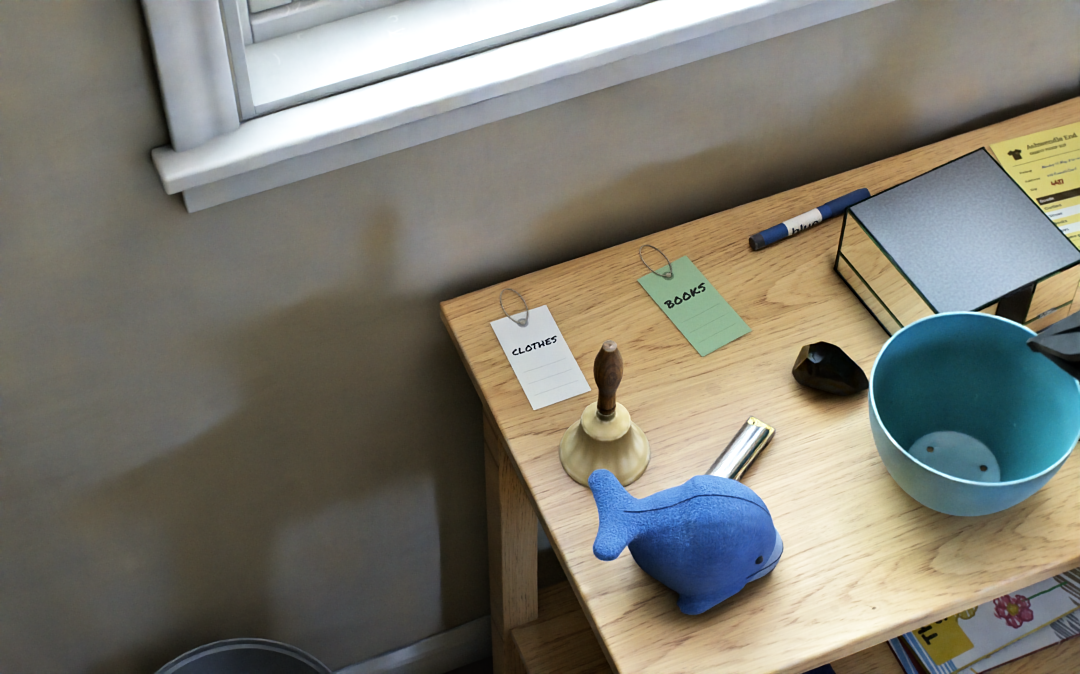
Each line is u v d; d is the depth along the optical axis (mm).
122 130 1601
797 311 1903
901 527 1756
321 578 2240
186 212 1703
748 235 1961
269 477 2050
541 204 1886
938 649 2279
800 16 1806
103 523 1997
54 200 1630
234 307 1823
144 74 1565
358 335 1928
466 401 2086
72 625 2114
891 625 1697
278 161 1641
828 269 1935
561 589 2347
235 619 2234
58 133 1577
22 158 1582
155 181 1660
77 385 1819
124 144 1614
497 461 2036
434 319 1956
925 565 1732
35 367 1777
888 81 1954
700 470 1793
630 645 1685
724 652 1681
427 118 1713
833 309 1905
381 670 2435
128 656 2204
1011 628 2295
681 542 1645
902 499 1773
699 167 1939
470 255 1902
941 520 1760
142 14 1518
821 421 1825
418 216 1828
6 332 1728
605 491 1665
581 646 2301
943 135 2061
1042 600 2318
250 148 1625
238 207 1724
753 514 1646
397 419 2062
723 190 1983
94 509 1973
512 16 1704
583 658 2292
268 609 2245
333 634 2345
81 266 1702
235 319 1836
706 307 1906
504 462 2037
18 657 2119
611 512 1654
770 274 1931
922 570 1729
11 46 1492
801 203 1987
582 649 2299
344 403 2004
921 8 1888
